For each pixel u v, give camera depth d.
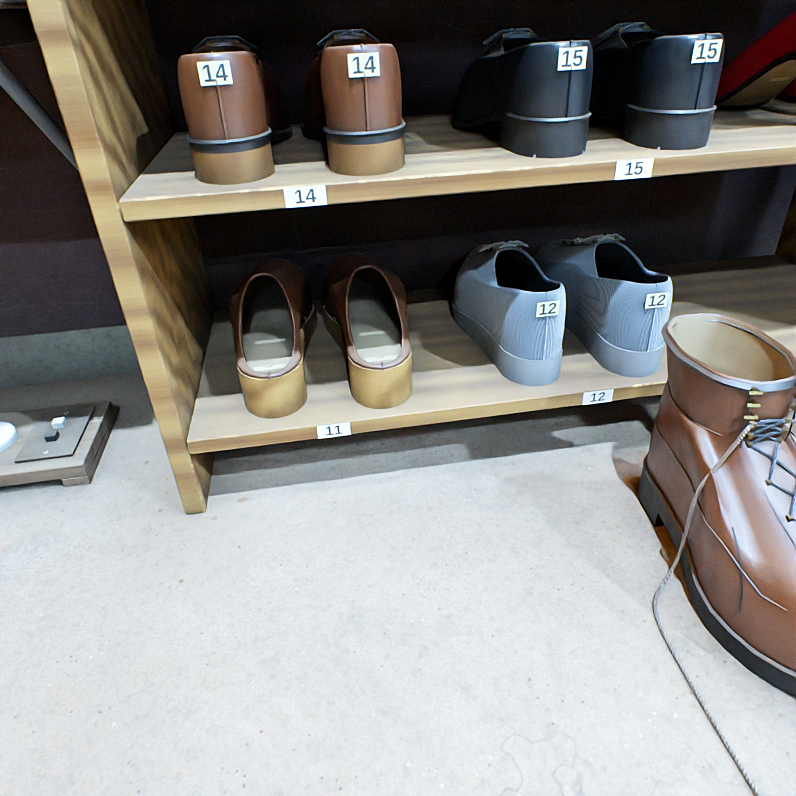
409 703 0.483
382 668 0.509
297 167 0.565
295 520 0.660
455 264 0.936
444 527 0.642
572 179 0.542
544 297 0.632
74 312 0.882
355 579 0.589
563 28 0.788
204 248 0.863
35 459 0.717
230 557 0.620
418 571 0.594
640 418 0.791
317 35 0.749
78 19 0.453
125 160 0.530
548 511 0.656
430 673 0.504
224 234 0.858
